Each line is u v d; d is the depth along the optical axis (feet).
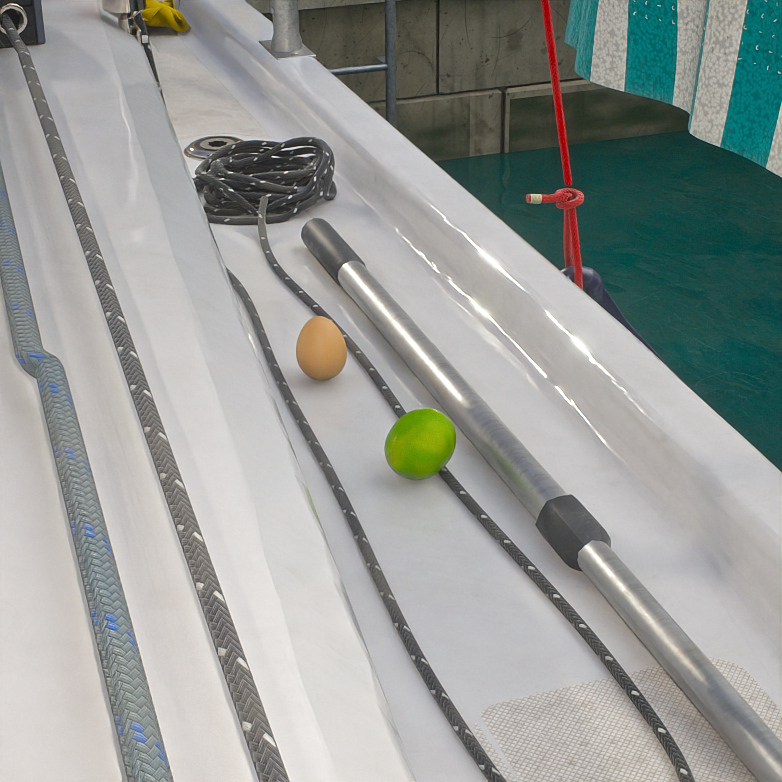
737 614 3.347
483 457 3.963
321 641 1.768
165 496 1.874
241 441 2.143
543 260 4.717
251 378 2.382
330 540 3.628
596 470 3.897
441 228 5.043
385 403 4.233
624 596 3.281
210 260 2.789
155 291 2.554
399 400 4.248
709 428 3.776
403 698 3.109
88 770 1.543
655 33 3.429
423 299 4.848
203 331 2.442
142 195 2.943
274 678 1.667
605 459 3.945
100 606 1.654
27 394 2.242
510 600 3.404
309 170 5.549
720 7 3.139
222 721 1.606
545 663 3.204
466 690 3.129
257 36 7.001
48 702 1.636
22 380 2.280
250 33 7.048
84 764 1.551
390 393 4.235
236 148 5.724
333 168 5.578
